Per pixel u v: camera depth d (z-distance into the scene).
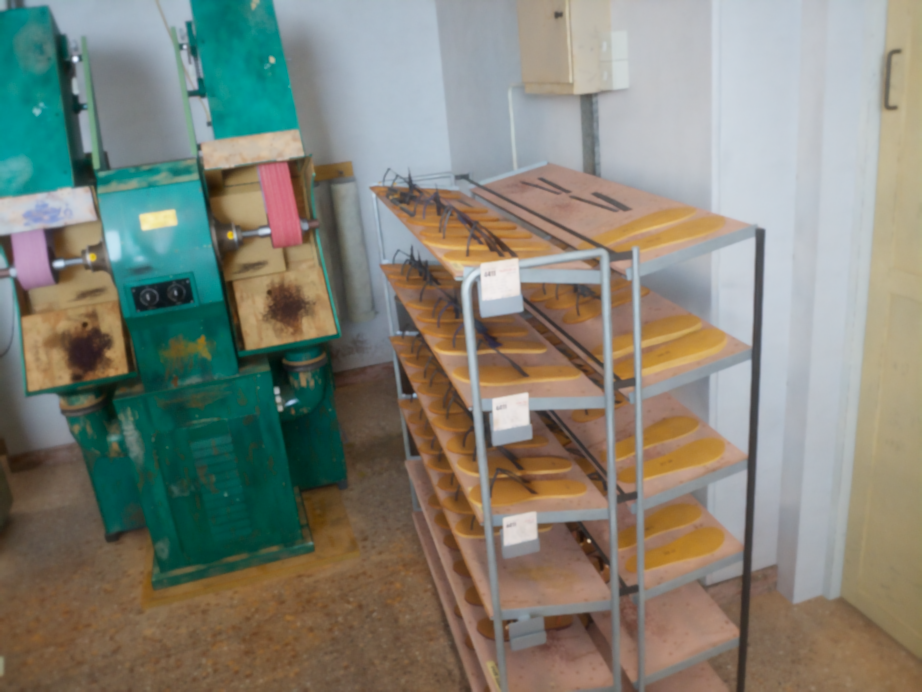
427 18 4.284
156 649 2.685
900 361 2.182
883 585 2.406
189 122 2.730
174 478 2.875
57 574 3.163
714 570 1.733
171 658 2.636
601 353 1.731
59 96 2.601
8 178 2.511
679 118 2.220
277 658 2.595
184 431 2.833
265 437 2.941
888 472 2.304
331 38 4.168
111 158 4.024
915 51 1.933
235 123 2.713
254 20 2.806
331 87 4.245
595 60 2.497
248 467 2.949
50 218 2.530
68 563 3.233
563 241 1.766
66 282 2.794
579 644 1.927
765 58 2.064
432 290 2.279
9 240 2.788
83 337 2.742
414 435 2.459
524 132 3.410
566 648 1.909
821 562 2.577
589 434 1.945
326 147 4.334
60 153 2.564
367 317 4.514
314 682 2.476
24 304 2.831
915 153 1.998
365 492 3.570
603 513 1.612
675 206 1.772
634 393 1.529
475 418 1.459
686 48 2.120
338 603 2.840
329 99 4.261
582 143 2.830
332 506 3.423
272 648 2.643
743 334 2.316
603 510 1.609
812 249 2.199
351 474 3.740
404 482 3.622
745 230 1.482
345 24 4.168
